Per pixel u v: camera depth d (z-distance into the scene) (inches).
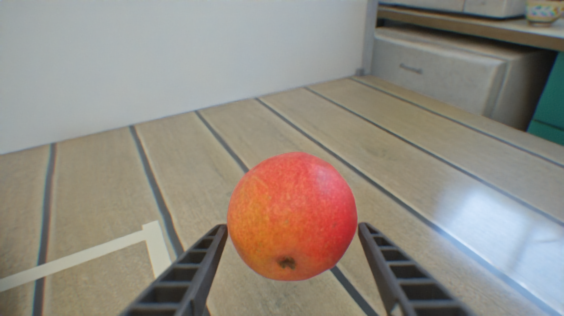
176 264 5.54
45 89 22.51
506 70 31.09
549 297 12.36
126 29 23.31
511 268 13.57
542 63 33.71
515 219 16.06
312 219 6.06
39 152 23.06
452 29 35.43
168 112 27.64
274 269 6.52
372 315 11.99
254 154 22.05
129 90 25.30
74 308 12.50
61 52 22.01
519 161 20.50
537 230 15.38
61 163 21.70
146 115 26.84
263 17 27.96
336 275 13.55
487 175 19.30
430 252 14.45
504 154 21.25
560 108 29.45
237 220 6.44
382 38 40.22
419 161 20.79
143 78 25.41
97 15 22.07
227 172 20.28
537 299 12.31
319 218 6.10
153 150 22.87
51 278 13.73
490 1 32.46
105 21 22.46
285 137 24.01
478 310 12.02
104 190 19.00
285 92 31.96
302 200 6.14
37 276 13.82
